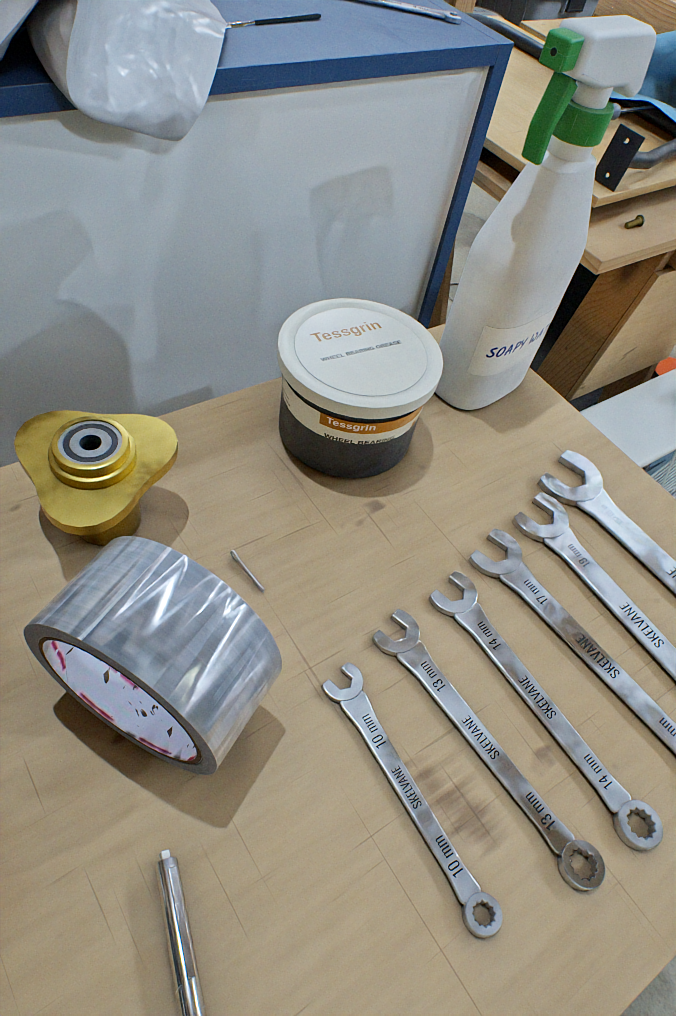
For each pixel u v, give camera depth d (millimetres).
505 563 448
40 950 291
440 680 391
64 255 529
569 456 520
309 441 462
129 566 291
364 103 580
